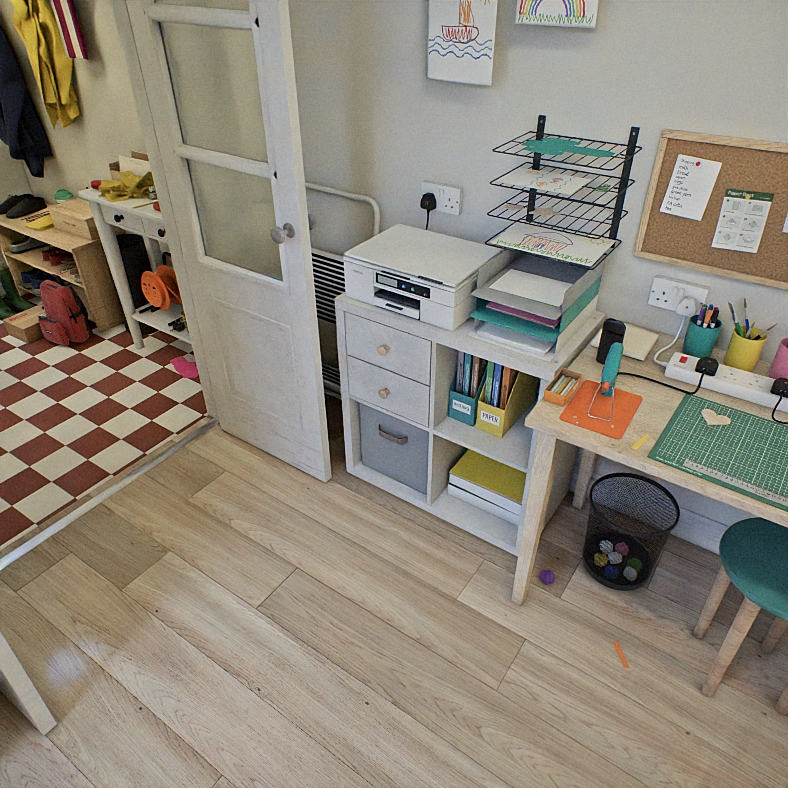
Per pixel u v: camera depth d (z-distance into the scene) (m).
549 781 1.551
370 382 2.112
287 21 1.529
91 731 1.656
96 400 2.843
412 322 1.881
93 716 1.687
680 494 2.104
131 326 3.119
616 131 1.673
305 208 1.795
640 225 1.738
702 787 1.542
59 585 2.029
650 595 1.984
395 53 1.929
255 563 2.091
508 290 1.753
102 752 1.614
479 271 1.736
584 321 1.857
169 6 1.696
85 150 3.134
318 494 2.350
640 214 1.740
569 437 1.478
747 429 1.482
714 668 1.657
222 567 2.079
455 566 2.076
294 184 1.737
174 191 2.059
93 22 2.648
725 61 1.469
